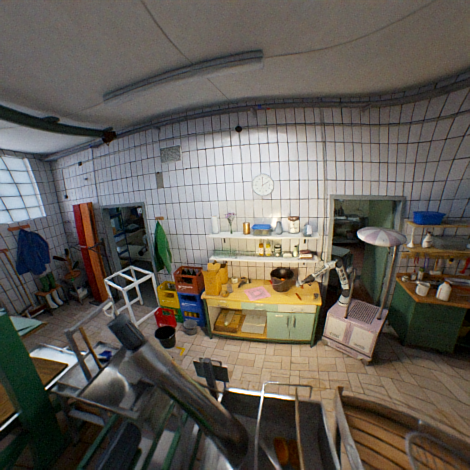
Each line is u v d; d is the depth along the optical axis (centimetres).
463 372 215.6
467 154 205.9
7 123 212.9
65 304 396.2
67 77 133.0
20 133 242.0
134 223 696.2
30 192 357.3
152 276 351.2
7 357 136.5
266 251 296.3
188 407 98.9
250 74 166.6
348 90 197.1
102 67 124.7
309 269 299.1
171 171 310.4
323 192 263.2
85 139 314.1
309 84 188.0
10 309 325.5
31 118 183.7
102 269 394.8
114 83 147.9
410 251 249.0
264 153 270.2
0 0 94.3
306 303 250.2
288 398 135.0
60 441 172.7
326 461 119.6
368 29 113.0
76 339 296.6
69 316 355.8
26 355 144.2
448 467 105.1
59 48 110.0
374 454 103.8
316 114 237.4
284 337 278.4
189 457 150.1
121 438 107.1
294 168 265.9
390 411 113.7
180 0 85.2
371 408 117.1
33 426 155.0
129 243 603.9
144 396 128.6
